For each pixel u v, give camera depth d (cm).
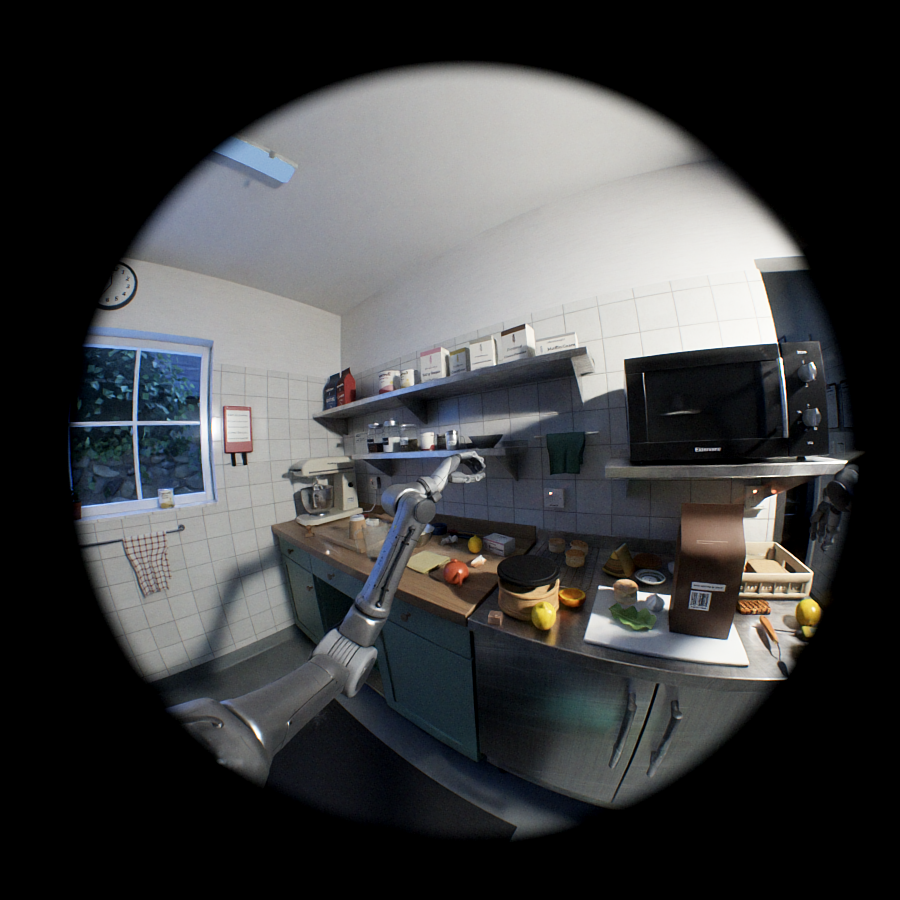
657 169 73.1
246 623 134.6
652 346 87.4
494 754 65.0
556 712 53.1
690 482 83.0
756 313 64.1
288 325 168.2
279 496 163.4
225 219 84.5
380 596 44.4
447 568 84.2
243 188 72.1
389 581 44.9
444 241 131.3
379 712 105.2
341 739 86.8
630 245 86.8
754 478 69.7
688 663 38.0
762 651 32.9
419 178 88.2
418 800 61.5
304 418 180.5
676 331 81.8
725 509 43.8
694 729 34.3
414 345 157.1
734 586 39.3
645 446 59.8
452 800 61.8
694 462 58.8
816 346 34.1
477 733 73.0
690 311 77.9
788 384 39.5
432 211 108.5
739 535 40.6
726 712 31.1
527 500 121.0
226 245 100.9
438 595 77.1
